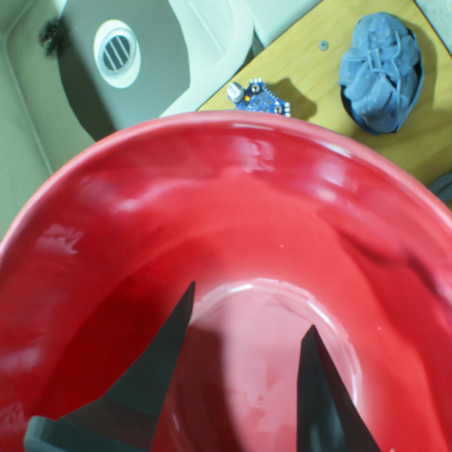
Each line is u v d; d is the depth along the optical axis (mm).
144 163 168
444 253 139
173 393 297
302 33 281
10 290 178
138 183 182
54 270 197
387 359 242
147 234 226
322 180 165
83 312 233
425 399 207
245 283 283
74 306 224
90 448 75
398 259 180
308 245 239
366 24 249
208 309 291
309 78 280
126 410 97
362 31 248
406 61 232
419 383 212
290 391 279
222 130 146
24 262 176
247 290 285
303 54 281
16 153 662
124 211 199
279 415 280
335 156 139
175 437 294
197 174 186
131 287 253
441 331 177
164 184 190
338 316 266
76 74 722
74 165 152
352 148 130
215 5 429
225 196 209
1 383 189
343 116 275
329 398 134
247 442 286
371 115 254
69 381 237
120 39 701
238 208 221
